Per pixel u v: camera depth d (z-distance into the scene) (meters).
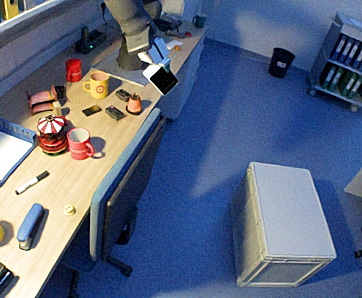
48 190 0.928
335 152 2.609
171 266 1.578
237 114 2.734
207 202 1.946
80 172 1.008
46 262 0.755
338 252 1.810
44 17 1.345
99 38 1.666
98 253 0.939
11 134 1.064
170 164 2.132
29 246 0.769
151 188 1.947
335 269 1.711
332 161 2.503
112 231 0.858
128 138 1.174
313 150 2.563
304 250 1.307
